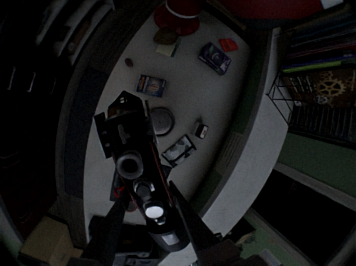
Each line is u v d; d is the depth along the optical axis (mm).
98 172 383
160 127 427
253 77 484
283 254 657
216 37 418
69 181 1039
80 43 708
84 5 440
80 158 1069
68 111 924
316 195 2158
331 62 104
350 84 88
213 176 525
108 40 902
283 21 102
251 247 1125
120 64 335
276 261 659
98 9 641
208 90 461
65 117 921
